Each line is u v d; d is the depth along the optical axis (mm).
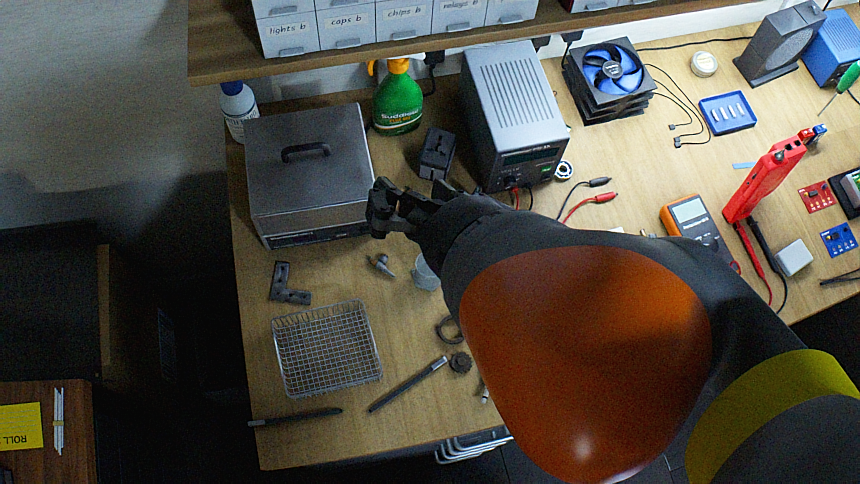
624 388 261
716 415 256
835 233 964
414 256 942
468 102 1032
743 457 210
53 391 847
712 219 953
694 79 1177
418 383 817
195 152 1186
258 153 891
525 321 307
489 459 1436
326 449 750
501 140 914
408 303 893
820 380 233
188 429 1438
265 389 798
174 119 1093
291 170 877
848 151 1075
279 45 731
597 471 264
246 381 1540
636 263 320
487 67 998
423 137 1079
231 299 1636
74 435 806
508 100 959
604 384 263
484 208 471
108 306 1163
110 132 1081
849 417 199
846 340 1610
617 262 321
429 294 904
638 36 1220
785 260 921
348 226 913
